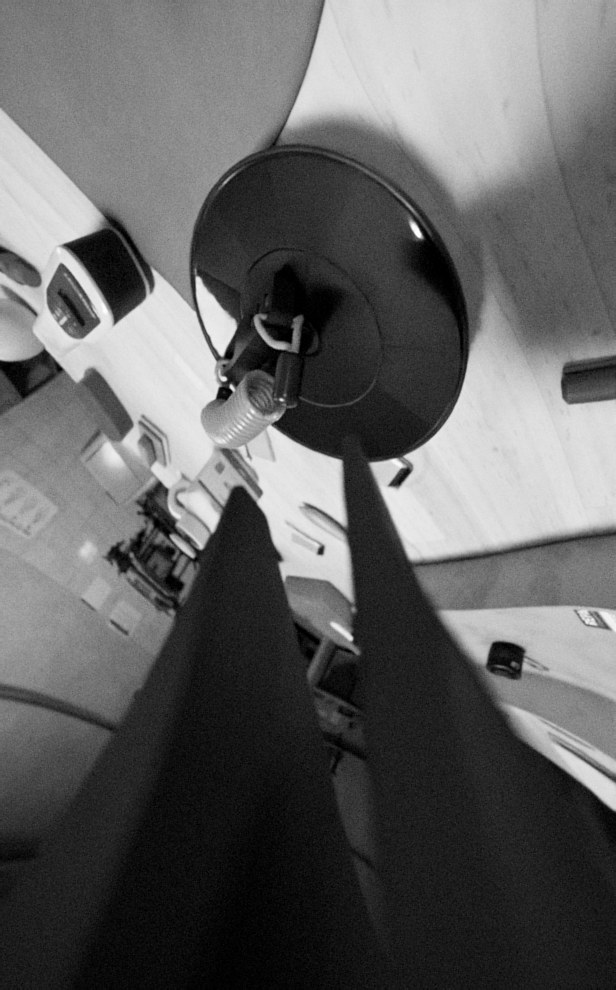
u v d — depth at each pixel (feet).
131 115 0.525
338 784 13.344
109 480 4.492
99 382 1.446
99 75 0.515
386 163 0.408
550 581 0.646
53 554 9.114
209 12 0.389
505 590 0.736
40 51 0.551
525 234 0.380
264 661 0.203
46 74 0.569
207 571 0.195
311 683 13.947
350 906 0.205
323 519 1.168
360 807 13.782
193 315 0.837
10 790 8.011
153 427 1.466
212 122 0.462
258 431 0.449
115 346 1.187
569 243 0.361
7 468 8.879
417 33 0.319
